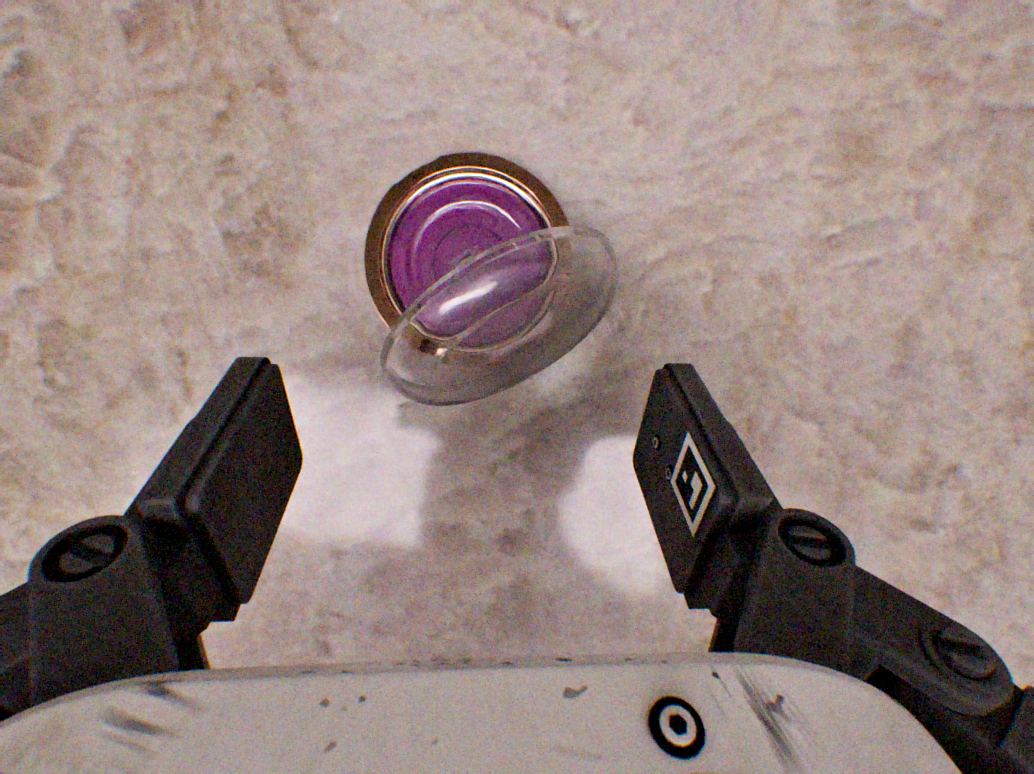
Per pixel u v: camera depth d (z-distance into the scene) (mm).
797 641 63
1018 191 186
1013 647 200
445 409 195
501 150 187
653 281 190
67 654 57
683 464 95
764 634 63
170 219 191
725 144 186
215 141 188
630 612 200
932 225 188
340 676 51
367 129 187
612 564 199
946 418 193
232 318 193
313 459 197
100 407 197
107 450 198
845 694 52
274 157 189
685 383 103
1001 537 196
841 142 186
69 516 200
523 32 184
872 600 74
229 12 185
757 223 188
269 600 202
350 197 189
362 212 190
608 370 193
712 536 86
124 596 63
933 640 70
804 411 193
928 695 67
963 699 64
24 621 65
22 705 64
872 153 186
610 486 197
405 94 186
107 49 186
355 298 192
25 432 198
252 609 202
